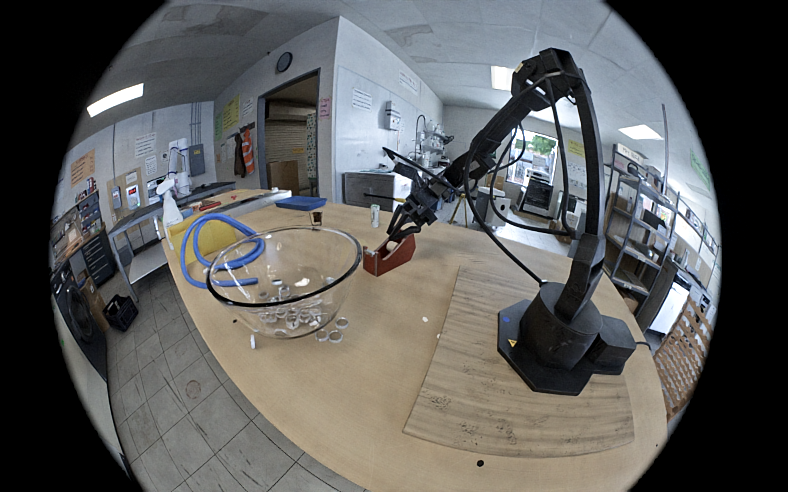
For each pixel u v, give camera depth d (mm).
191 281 349
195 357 920
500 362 236
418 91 3235
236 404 752
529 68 152
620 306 314
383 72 2141
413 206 461
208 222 468
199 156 2905
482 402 187
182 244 391
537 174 4458
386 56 2042
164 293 1380
